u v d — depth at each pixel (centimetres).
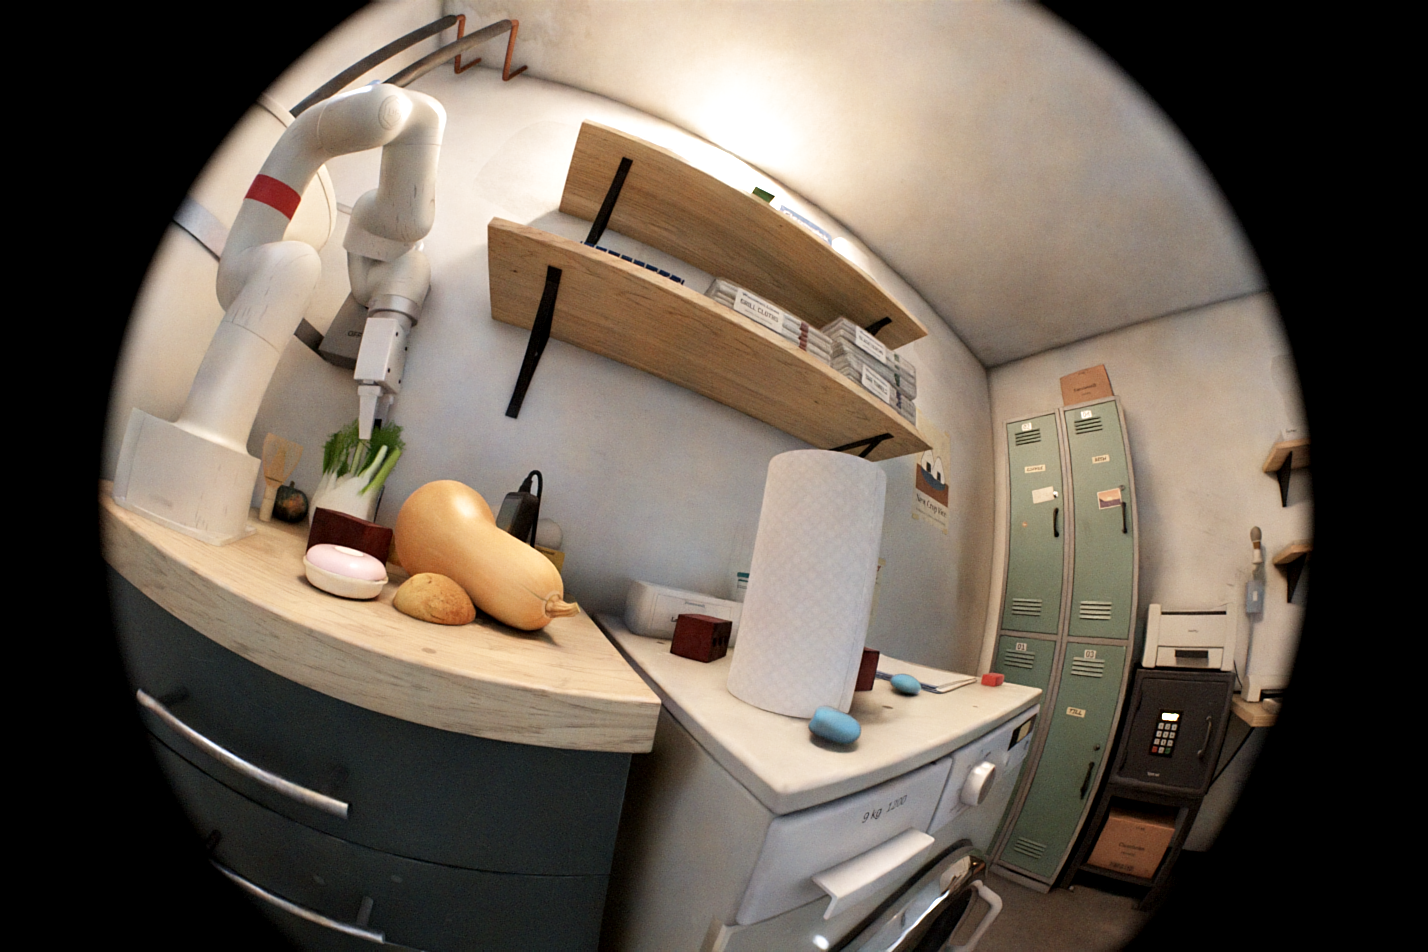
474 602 28.1
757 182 99.5
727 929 13.4
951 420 138.6
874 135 75.1
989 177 71.4
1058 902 37.1
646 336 62.5
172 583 6.2
